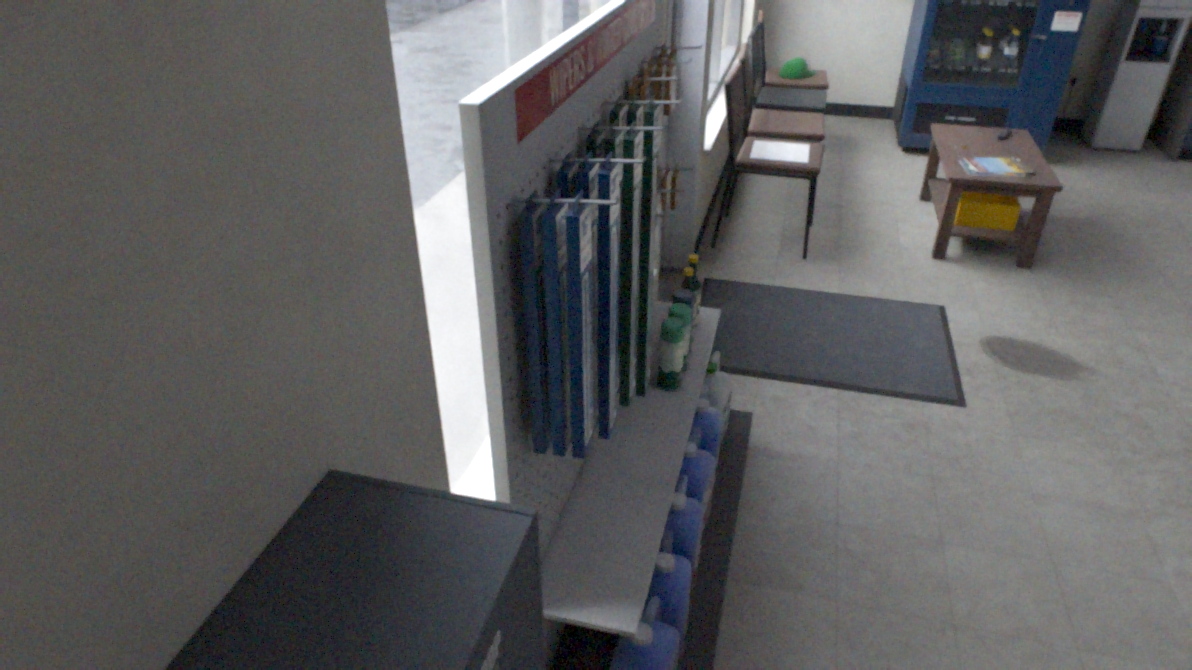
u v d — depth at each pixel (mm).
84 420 542
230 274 665
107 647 589
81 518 550
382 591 718
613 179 1314
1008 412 2917
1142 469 2648
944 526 2429
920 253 4060
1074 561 2309
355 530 782
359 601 708
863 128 5866
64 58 491
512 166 1165
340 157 800
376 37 835
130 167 550
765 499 2532
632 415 2068
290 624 687
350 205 830
